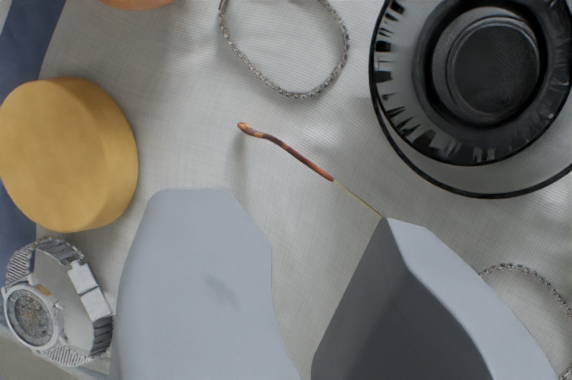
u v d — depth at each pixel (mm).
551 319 287
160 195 121
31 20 314
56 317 316
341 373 156
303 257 315
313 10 270
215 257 106
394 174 285
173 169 319
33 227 363
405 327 130
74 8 304
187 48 293
